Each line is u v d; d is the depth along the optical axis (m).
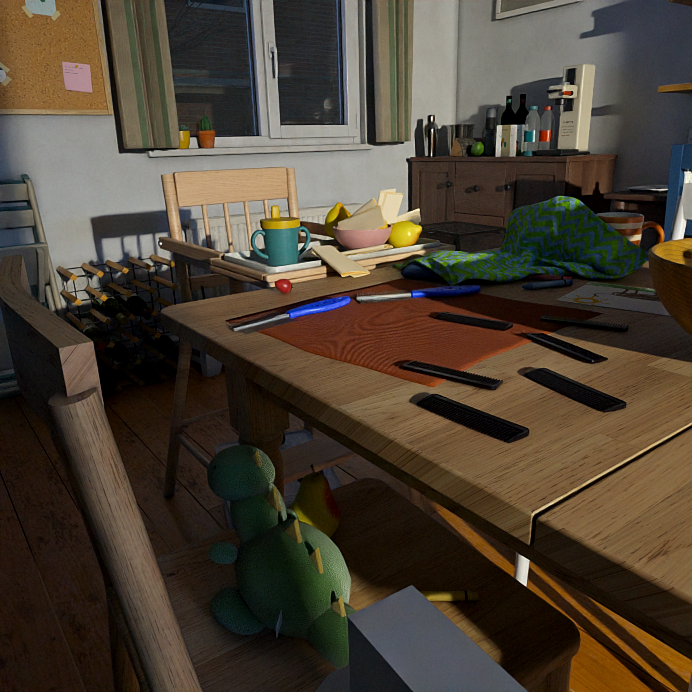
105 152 2.584
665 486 0.415
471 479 0.431
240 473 0.675
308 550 0.652
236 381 0.903
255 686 0.621
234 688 0.620
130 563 0.366
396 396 0.575
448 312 0.834
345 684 0.151
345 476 1.891
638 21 2.740
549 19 3.083
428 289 0.942
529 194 2.929
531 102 3.266
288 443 1.822
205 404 2.454
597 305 0.862
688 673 1.164
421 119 3.556
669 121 2.724
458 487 0.441
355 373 0.636
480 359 0.664
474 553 0.812
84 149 2.534
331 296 0.959
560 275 1.050
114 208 2.661
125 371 2.790
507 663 0.640
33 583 1.459
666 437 0.483
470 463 0.452
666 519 0.379
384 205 1.342
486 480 0.428
